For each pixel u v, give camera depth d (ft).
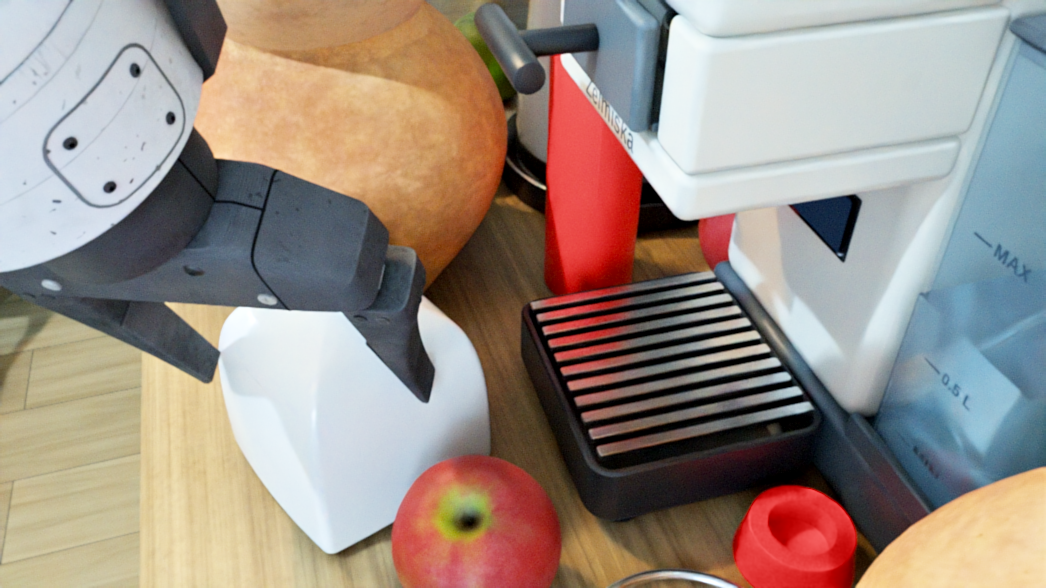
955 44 0.953
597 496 1.311
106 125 0.625
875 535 1.293
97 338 6.167
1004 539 0.761
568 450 1.387
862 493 1.307
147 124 0.657
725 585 1.280
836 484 1.372
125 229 0.758
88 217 0.658
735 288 1.602
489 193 1.636
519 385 1.614
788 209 1.397
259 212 0.838
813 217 1.323
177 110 0.685
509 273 1.874
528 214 2.048
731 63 0.891
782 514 1.348
